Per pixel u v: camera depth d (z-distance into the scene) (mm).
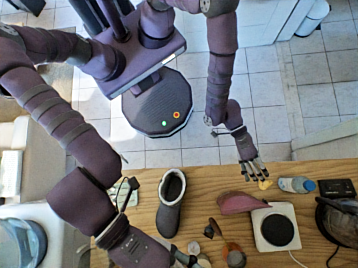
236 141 756
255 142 1775
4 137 1544
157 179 927
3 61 359
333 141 1227
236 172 898
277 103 1822
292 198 855
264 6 1481
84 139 352
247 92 1870
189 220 879
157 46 911
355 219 670
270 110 1816
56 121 348
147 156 1848
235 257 830
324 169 864
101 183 350
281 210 803
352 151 1085
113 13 809
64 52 631
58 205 318
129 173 946
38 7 2246
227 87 623
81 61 753
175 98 1659
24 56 397
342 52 1853
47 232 842
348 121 1098
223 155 1781
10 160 1281
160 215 824
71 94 2046
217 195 888
